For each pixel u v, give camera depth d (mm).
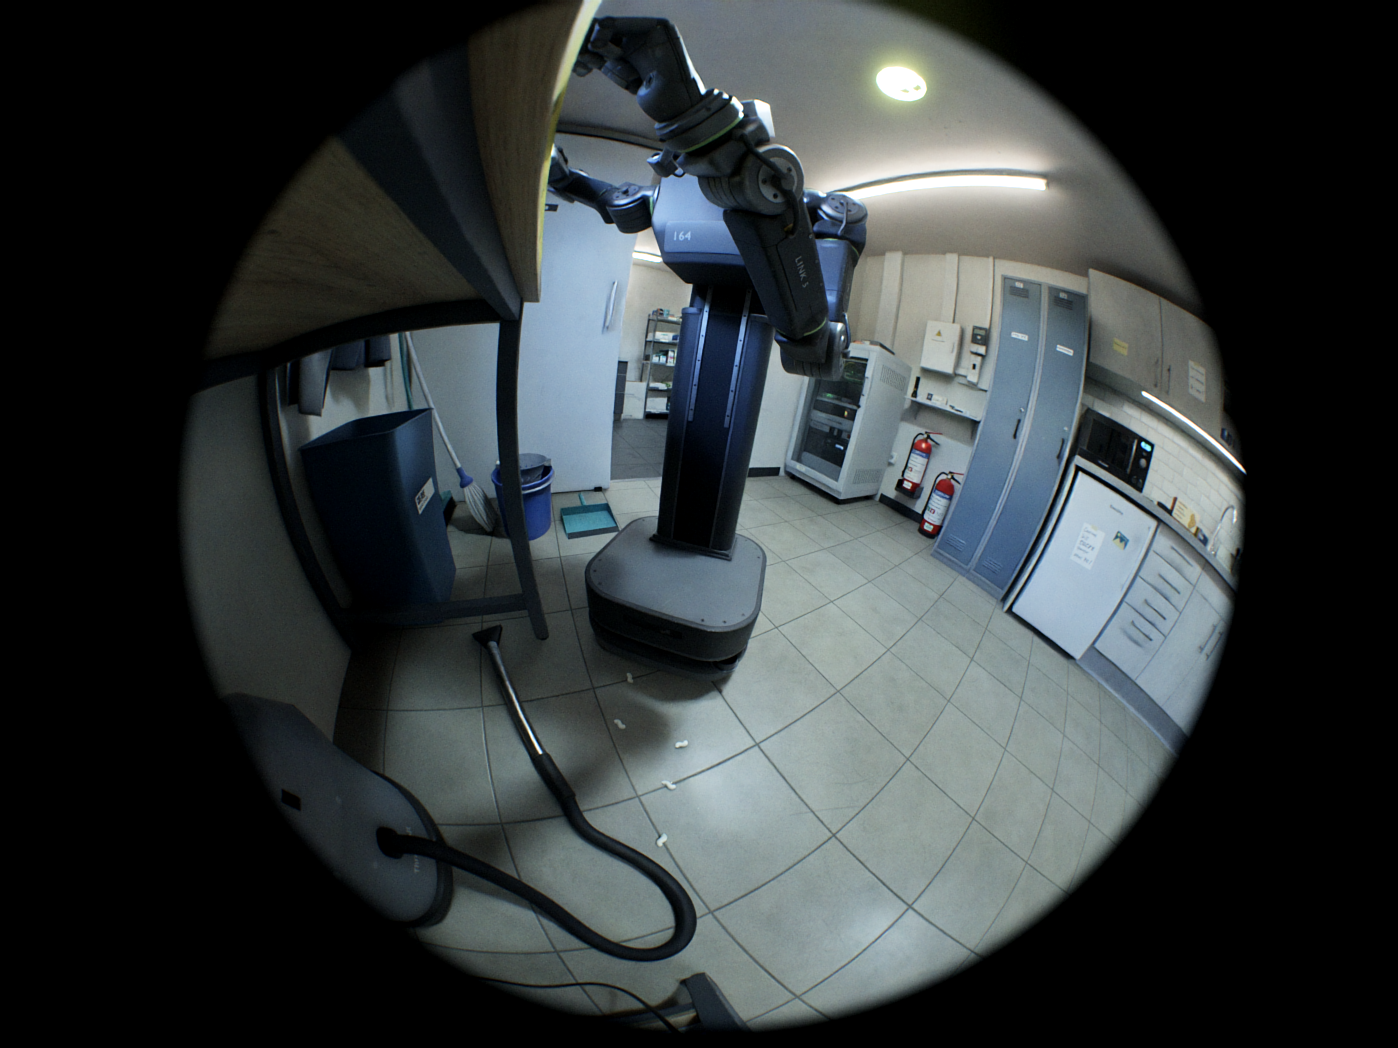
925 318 1669
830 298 363
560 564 1051
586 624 824
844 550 1481
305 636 210
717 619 621
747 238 202
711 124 87
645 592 663
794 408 2262
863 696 690
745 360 635
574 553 1130
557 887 172
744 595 706
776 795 436
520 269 250
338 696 251
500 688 548
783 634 913
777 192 147
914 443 1870
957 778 385
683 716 612
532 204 116
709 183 154
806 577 1224
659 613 612
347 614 365
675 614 616
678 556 815
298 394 198
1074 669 577
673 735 560
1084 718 327
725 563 818
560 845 262
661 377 4196
